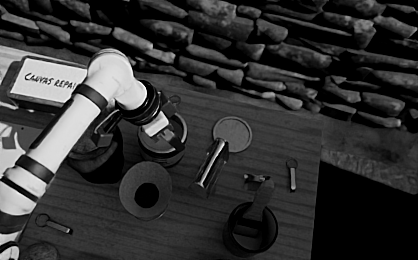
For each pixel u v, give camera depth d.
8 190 0.438
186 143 0.962
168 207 0.888
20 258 0.811
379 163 1.841
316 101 1.864
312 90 1.813
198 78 1.887
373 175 1.811
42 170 0.459
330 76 1.727
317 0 1.413
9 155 0.886
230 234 0.757
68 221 0.854
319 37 1.589
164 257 0.840
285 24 1.552
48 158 0.466
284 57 1.682
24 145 0.900
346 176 1.796
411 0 1.348
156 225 0.868
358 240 1.667
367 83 1.714
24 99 0.909
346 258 1.629
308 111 1.925
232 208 0.901
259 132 0.995
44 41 1.927
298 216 0.908
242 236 0.868
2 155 0.884
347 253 1.638
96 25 1.770
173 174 0.924
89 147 0.747
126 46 1.841
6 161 0.879
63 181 0.892
